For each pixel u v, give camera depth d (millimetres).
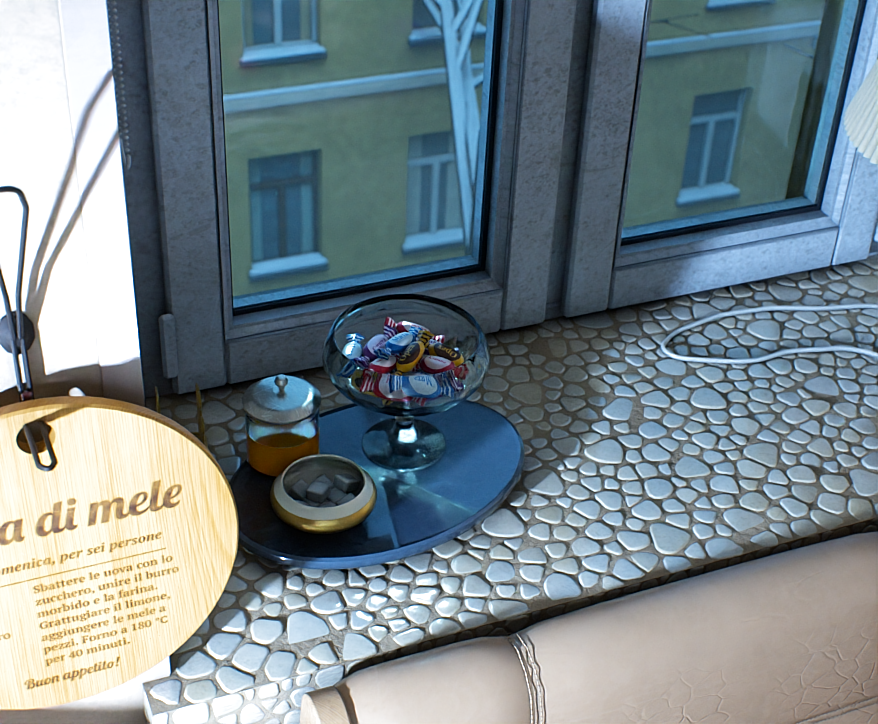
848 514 1438
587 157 1575
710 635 1283
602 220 1633
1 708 1105
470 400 1568
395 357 1389
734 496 1454
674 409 1570
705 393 1596
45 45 880
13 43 872
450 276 1630
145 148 1383
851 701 1407
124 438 1024
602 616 1270
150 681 1216
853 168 1747
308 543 1335
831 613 1329
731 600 1298
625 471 1477
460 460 1446
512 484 1418
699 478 1475
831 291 1791
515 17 1455
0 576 1042
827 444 1530
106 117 919
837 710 1402
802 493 1461
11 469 1001
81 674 1118
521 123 1515
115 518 1057
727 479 1474
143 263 1452
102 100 912
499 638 1253
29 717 1186
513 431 1486
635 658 1258
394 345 1384
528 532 1394
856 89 1694
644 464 1488
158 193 1397
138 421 1022
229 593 1307
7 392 1006
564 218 1637
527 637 1253
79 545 1056
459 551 1367
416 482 1414
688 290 1748
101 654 1117
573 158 1594
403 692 1190
